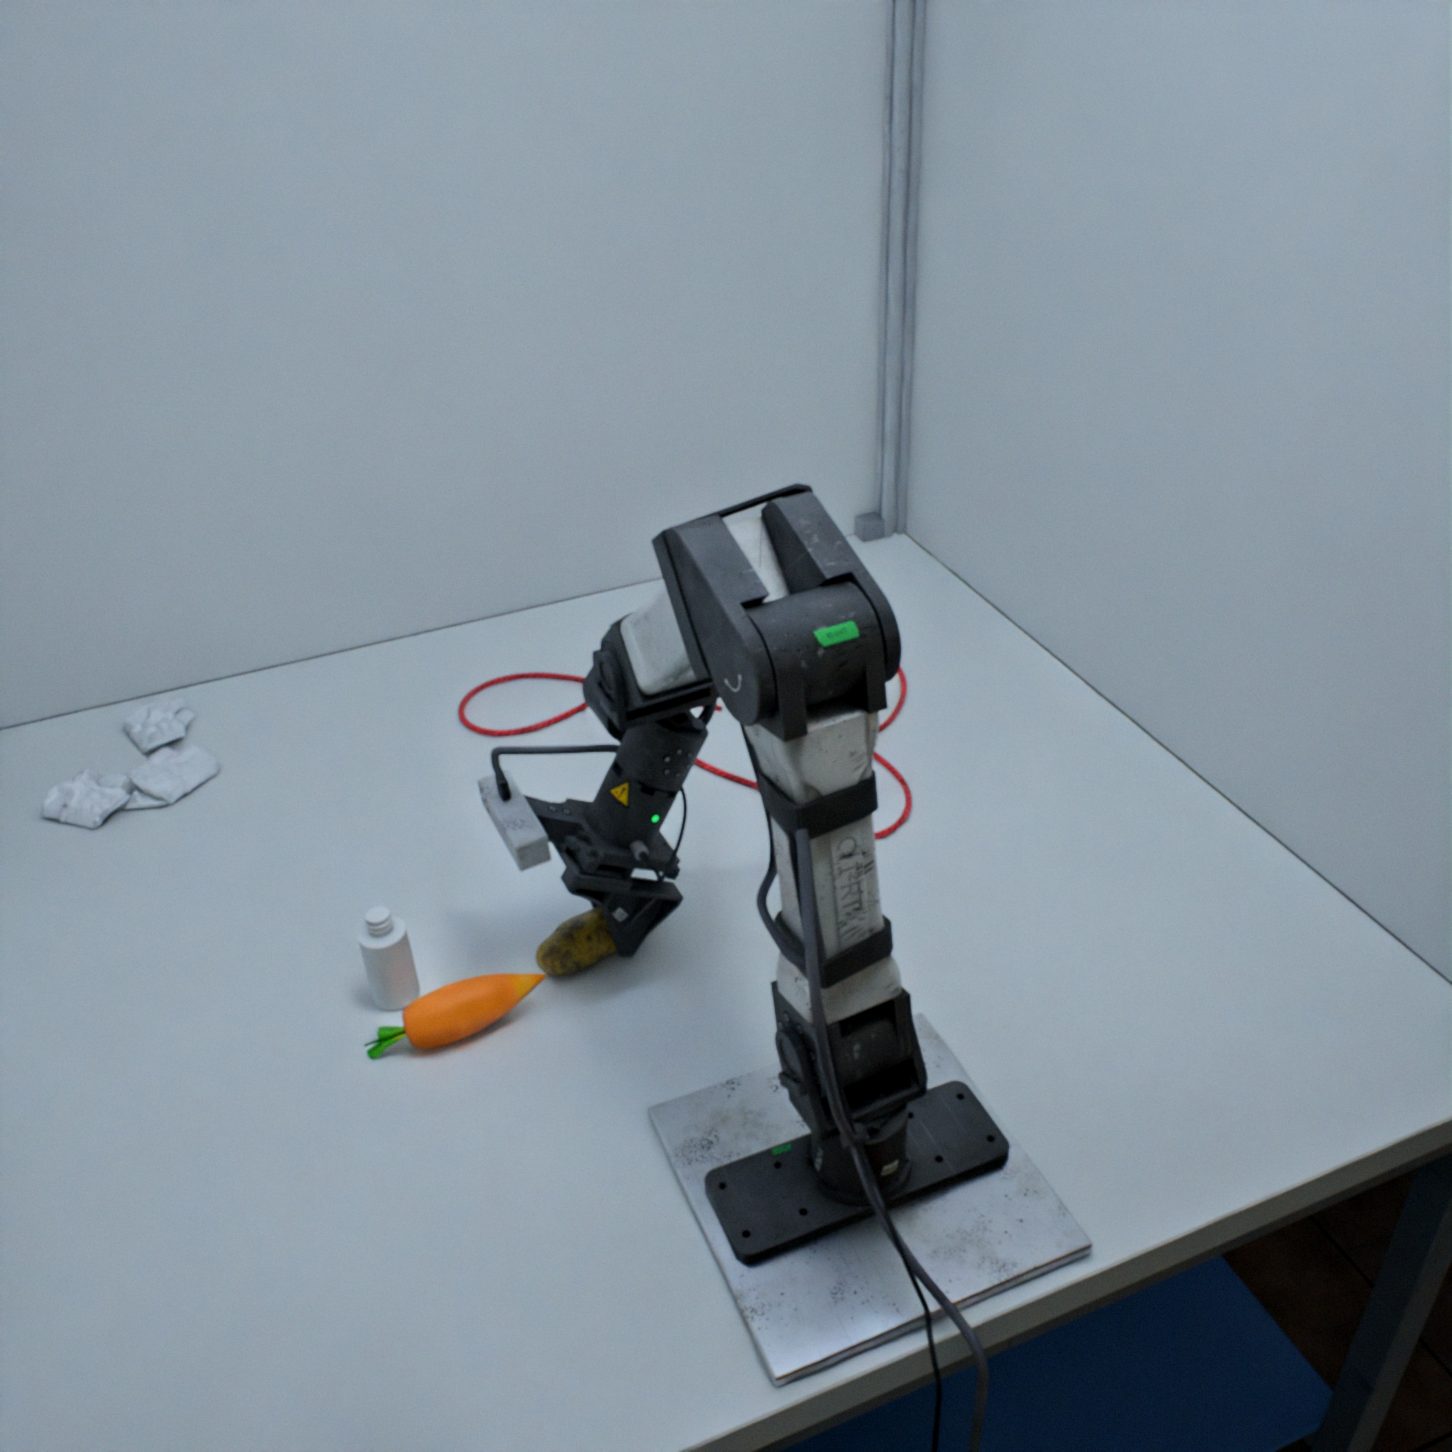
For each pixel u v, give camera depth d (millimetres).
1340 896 1135
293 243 1295
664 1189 921
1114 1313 1383
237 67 1204
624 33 1314
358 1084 1008
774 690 720
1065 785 1275
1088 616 1385
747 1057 1015
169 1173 948
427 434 1442
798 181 1458
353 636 1527
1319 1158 922
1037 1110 964
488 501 1507
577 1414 795
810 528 770
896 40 1396
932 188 1459
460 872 1204
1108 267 1219
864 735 760
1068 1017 1035
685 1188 911
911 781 1289
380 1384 815
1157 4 1082
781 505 778
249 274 1294
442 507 1490
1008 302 1379
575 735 1375
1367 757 1073
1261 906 1129
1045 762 1306
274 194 1267
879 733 1357
